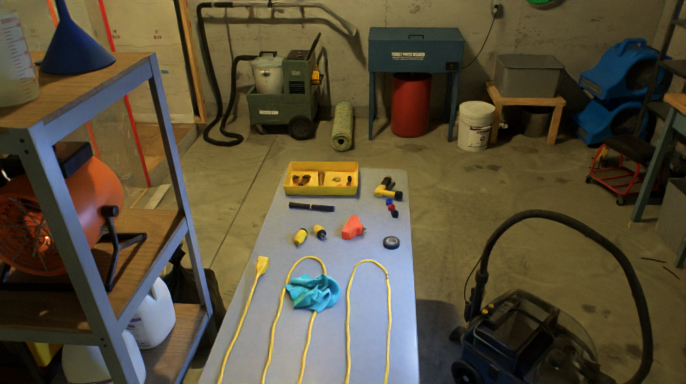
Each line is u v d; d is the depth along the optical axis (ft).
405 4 13.923
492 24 13.553
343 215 6.520
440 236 10.060
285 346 4.566
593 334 7.695
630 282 5.169
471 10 13.852
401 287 5.259
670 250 9.548
